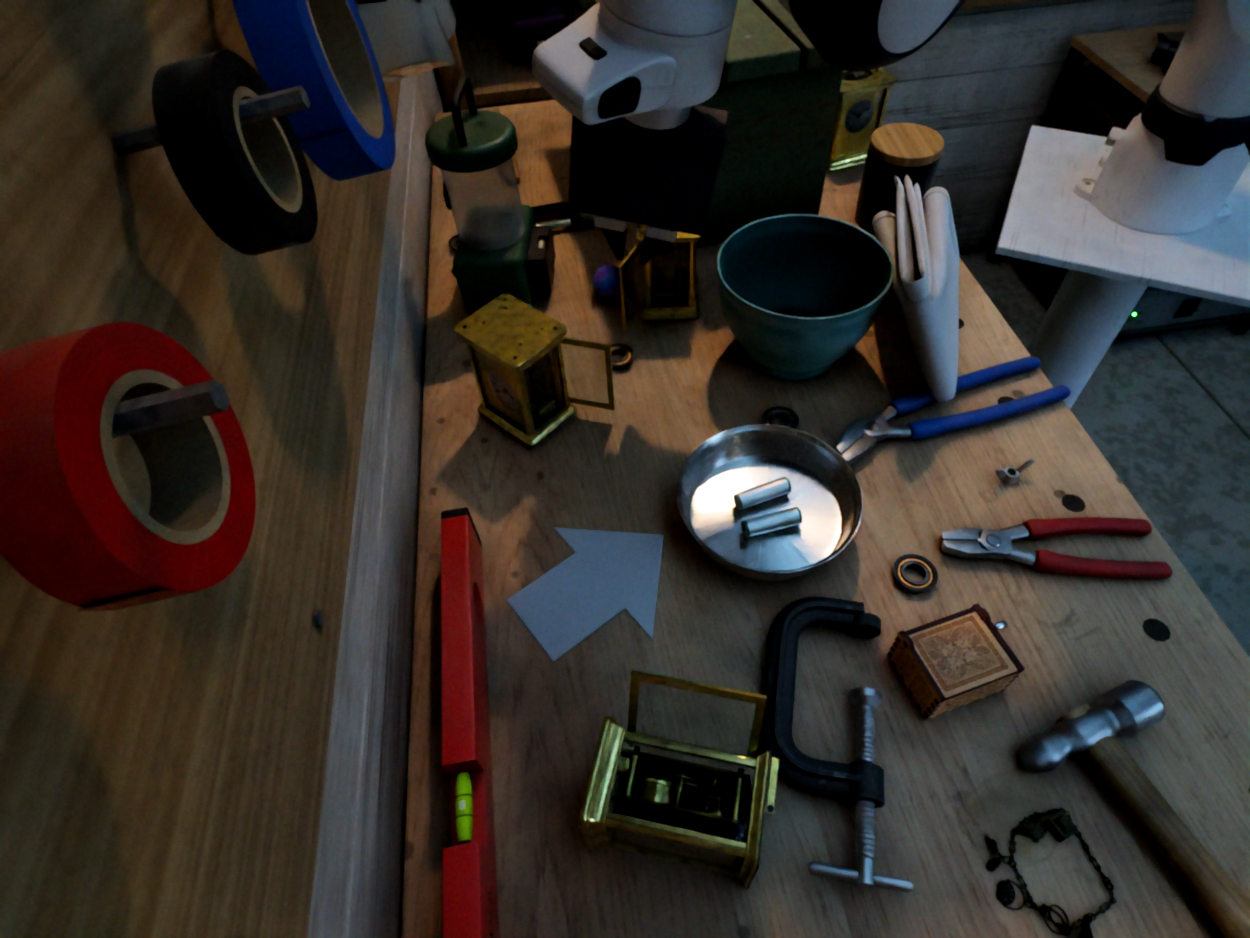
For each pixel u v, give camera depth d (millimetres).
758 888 448
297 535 334
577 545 608
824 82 743
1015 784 479
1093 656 530
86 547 138
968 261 2265
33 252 194
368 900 408
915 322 614
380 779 456
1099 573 561
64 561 140
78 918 175
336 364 424
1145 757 486
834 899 443
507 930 440
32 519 135
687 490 607
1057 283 2013
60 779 176
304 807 301
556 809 481
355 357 462
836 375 720
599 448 674
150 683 215
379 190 594
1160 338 2019
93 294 216
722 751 427
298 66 306
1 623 166
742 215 841
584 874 457
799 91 744
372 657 475
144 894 199
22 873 162
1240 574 1559
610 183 558
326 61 318
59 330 199
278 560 311
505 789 491
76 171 216
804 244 730
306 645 326
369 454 534
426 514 636
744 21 722
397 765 492
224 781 246
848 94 878
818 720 510
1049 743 472
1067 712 506
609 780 418
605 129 522
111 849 189
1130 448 1783
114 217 231
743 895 446
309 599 337
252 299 324
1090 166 1007
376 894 421
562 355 641
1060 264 903
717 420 689
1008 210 967
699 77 468
